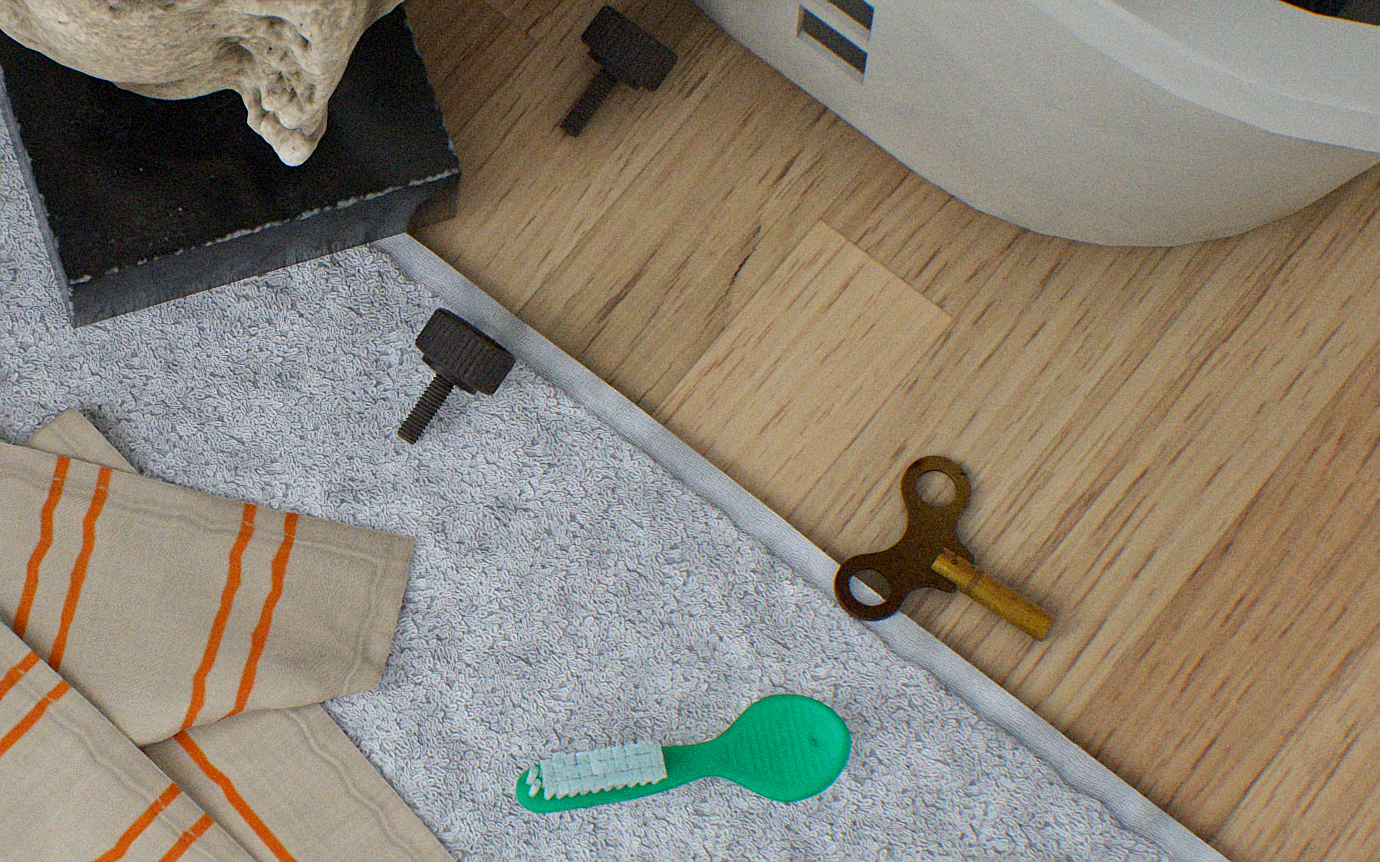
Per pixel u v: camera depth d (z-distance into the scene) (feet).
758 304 3.362
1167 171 3.059
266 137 3.152
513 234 3.382
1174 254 3.377
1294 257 3.376
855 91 3.313
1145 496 3.307
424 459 3.301
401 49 3.311
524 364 3.329
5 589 3.252
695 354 3.347
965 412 3.331
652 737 3.225
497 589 3.266
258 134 3.286
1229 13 2.580
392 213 3.314
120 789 3.186
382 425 3.311
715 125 3.415
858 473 3.313
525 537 3.280
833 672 3.243
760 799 3.207
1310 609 3.275
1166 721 3.245
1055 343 3.351
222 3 2.898
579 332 3.353
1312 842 3.212
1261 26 2.577
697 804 3.207
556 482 3.296
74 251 3.252
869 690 3.238
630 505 3.289
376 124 3.289
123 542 3.267
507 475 3.298
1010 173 3.226
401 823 3.198
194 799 3.205
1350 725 3.244
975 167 3.270
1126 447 3.321
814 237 3.381
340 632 3.235
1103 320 3.357
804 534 3.296
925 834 3.200
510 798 3.207
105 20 2.914
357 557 3.269
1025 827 3.202
